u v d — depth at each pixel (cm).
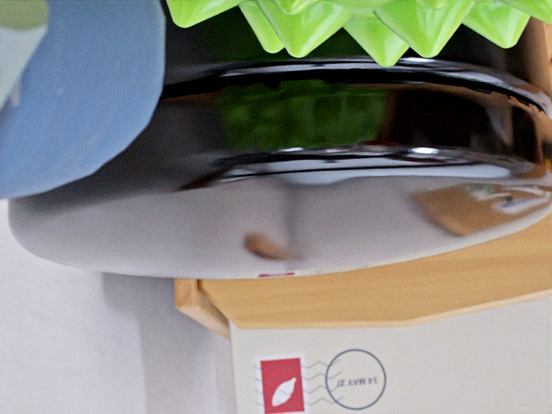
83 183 16.5
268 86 15.7
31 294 36.3
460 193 16.9
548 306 47.9
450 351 48.1
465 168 16.3
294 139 15.5
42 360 36.9
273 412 48.5
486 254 43.0
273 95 15.7
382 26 11.1
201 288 43.8
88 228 17.5
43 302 37.6
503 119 16.9
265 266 19.6
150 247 18.2
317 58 15.8
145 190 16.1
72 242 18.4
